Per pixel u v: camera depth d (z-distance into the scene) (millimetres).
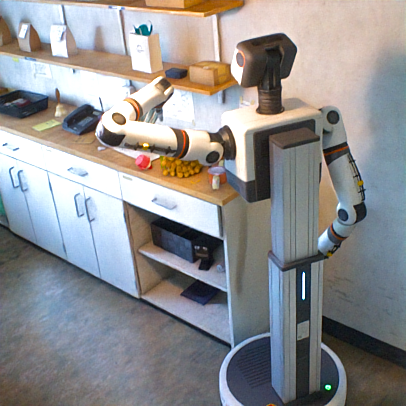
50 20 3448
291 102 1971
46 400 2756
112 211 3027
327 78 2373
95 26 3199
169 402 2686
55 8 3368
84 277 3606
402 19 2067
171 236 2961
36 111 3579
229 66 2548
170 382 2793
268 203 2731
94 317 3263
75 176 3126
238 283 2720
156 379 2818
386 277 2597
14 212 3828
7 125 3443
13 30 3756
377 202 2464
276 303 2076
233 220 2548
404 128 2240
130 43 2799
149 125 1782
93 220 3193
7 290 3554
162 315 3230
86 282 3558
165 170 2659
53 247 3659
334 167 2026
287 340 2107
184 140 1823
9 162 3576
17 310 3374
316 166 1833
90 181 3047
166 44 2897
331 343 2930
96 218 3163
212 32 2671
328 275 2825
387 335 2734
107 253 3242
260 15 2459
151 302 3188
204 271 2865
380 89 2238
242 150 1849
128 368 2897
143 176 2719
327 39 2299
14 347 3099
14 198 3740
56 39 3156
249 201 1934
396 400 2583
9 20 3739
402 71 2149
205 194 2485
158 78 1955
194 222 2614
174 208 2668
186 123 3041
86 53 3217
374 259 2600
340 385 2347
